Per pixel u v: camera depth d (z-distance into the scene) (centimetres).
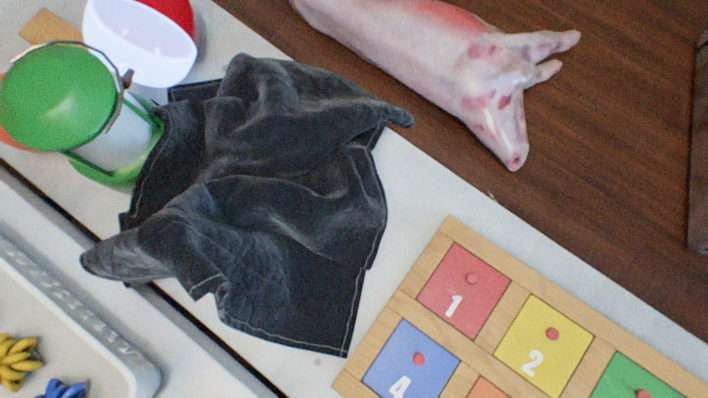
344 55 131.5
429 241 47.4
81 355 41.7
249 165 43.9
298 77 48.4
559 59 129.1
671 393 42.6
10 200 45.5
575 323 44.7
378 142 50.2
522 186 120.7
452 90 111.8
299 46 132.6
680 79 126.5
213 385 40.9
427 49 111.2
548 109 125.7
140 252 31.2
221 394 40.7
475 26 110.9
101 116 35.9
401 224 47.9
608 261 115.5
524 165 122.1
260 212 43.4
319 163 45.9
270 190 42.4
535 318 44.4
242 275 39.4
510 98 112.0
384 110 48.2
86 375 41.2
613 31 130.5
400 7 112.5
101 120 35.9
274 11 135.5
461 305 44.9
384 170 49.4
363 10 114.4
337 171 44.4
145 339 42.0
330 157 45.2
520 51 109.4
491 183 121.1
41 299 35.7
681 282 113.8
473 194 48.5
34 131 34.9
